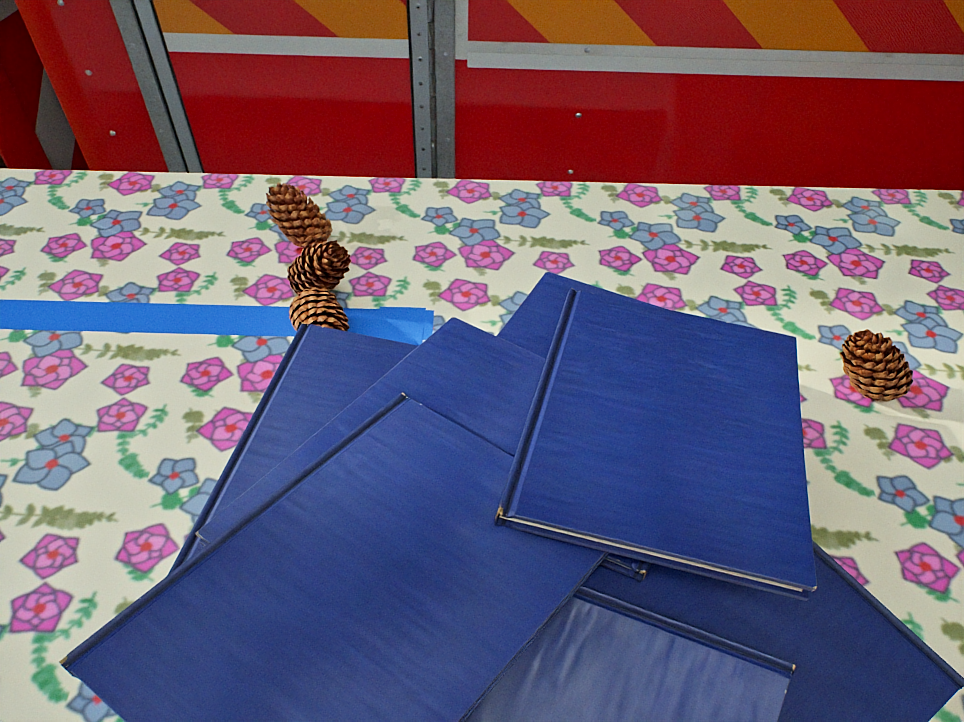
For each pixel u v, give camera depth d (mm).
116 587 423
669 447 388
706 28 1092
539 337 476
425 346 451
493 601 333
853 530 452
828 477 477
